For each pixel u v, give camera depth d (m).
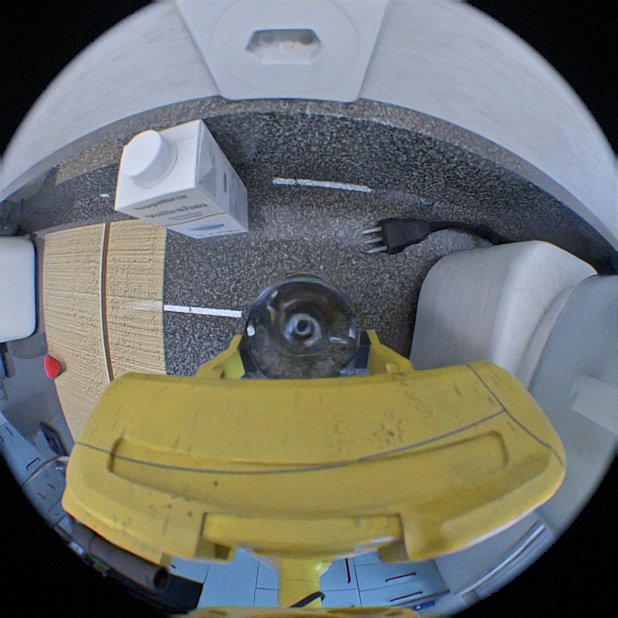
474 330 0.123
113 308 0.212
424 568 0.690
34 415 0.235
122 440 0.060
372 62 0.073
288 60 0.072
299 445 0.064
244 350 0.124
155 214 0.120
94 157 0.115
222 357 0.116
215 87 0.094
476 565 0.437
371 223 0.211
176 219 0.140
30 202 0.141
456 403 0.072
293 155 0.160
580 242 0.165
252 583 0.642
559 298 0.093
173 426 0.068
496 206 0.179
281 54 0.071
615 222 0.093
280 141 0.139
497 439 0.056
